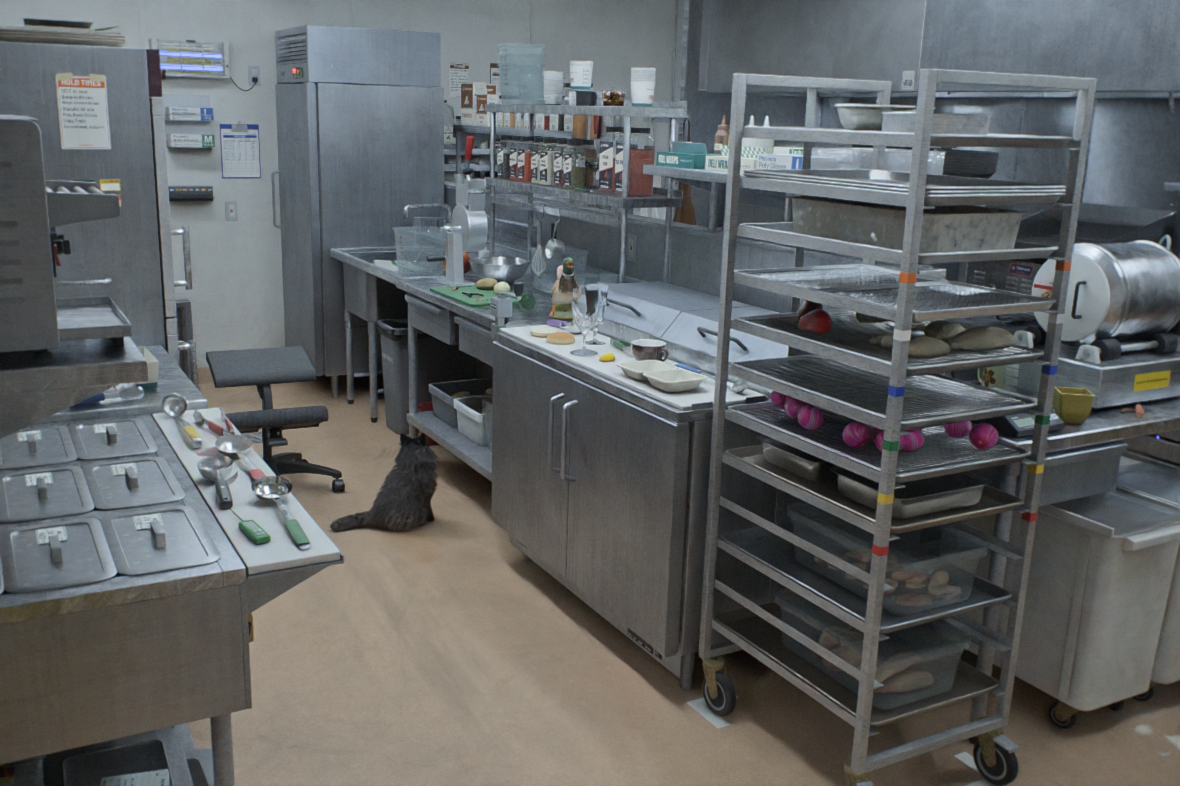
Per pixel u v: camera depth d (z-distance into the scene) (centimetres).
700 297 399.6
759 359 306.9
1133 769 300.7
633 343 356.2
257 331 693.4
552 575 398.0
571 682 338.1
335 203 625.7
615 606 343.9
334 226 628.5
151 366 309.9
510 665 347.4
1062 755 306.4
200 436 265.6
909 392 275.5
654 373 327.7
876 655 259.5
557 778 289.2
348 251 629.7
